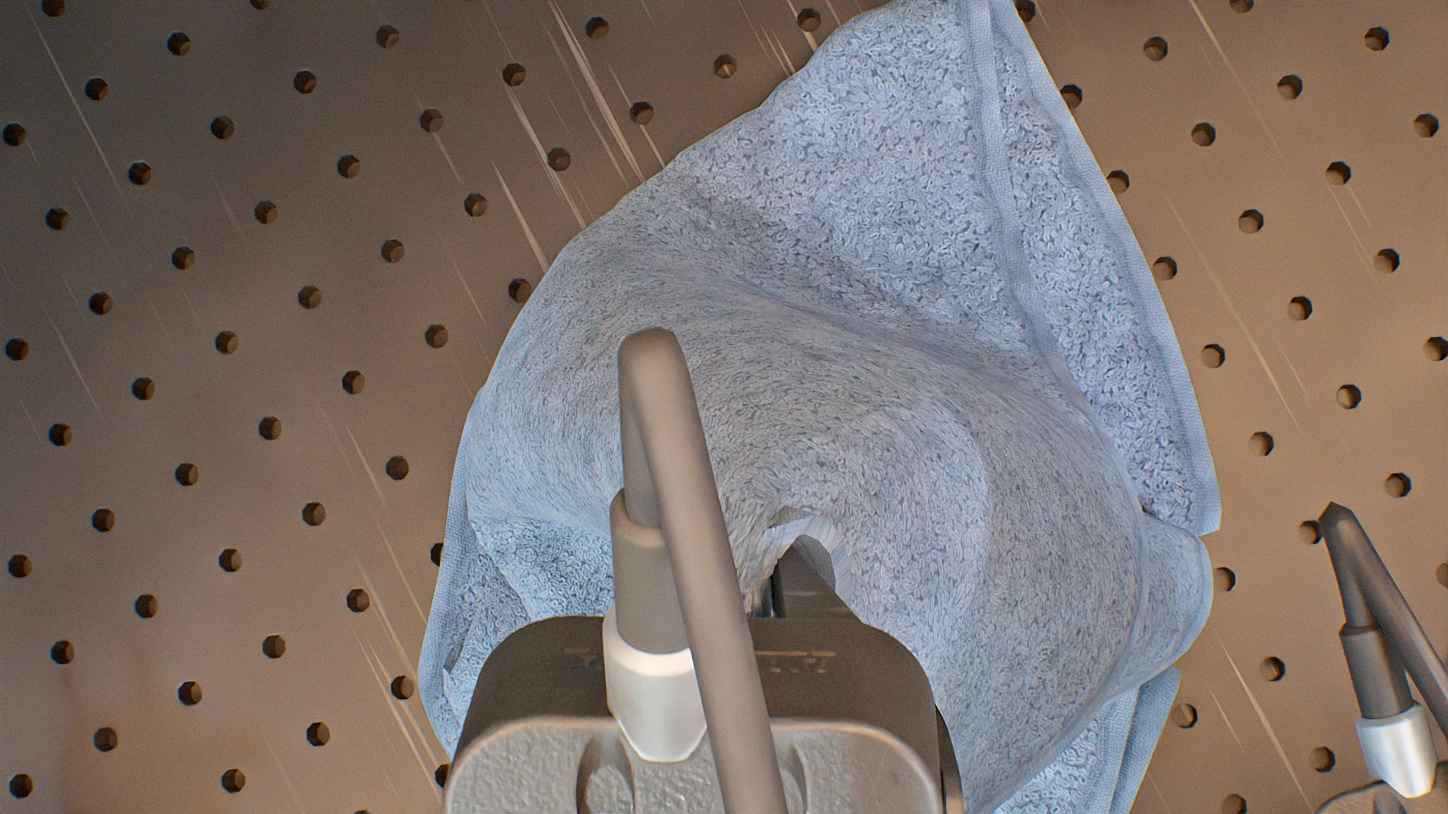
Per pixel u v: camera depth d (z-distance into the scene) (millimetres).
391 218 743
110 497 743
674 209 695
